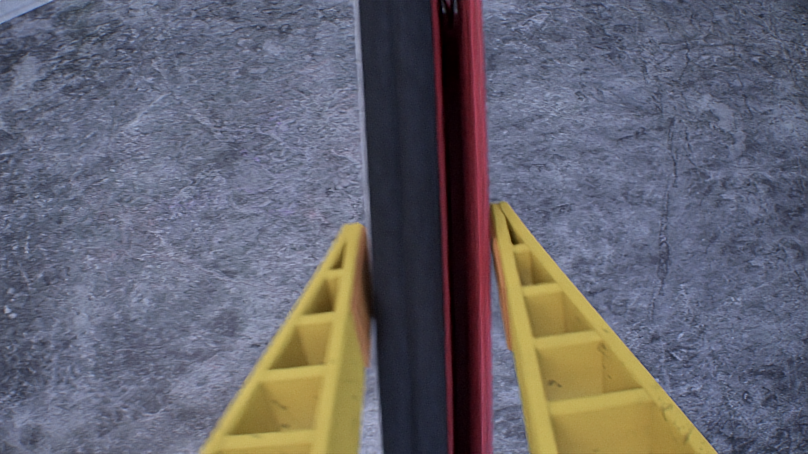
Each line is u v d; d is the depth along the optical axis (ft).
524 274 0.490
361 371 0.472
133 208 2.028
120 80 2.195
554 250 1.788
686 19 1.946
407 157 0.470
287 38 2.137
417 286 0.485
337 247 0.532
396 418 0.506
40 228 2.063
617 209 1.796
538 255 0.471
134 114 2.140
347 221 1.905
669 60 1.911
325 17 2.141
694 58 1.901
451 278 0.674
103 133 2.137
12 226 2.084
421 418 0.504
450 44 0.746
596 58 1.949
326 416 0.370
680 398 1.617
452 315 0.675
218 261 1.927
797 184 1.735
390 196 0.476
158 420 1.806
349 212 1.912
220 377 1.818
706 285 1.694
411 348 0.494
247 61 2.133
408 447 0.511
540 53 1.981
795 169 1.749
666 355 1.656
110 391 1.853
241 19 2.193
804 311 1.628
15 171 2.152
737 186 1.762
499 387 1.699
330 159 1.974
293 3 2.180
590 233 1.787
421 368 0.496
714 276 1.697
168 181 2.038
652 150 1.833
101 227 2.026
